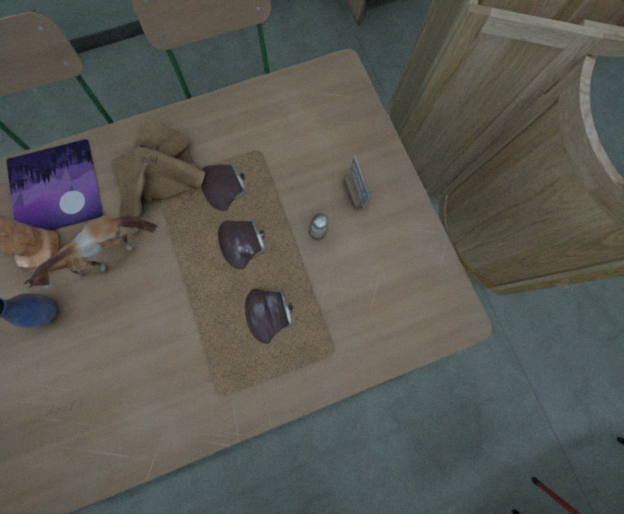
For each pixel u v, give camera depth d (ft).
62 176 2.595
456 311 2.420
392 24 5.761
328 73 2.832
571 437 4.398
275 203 2.566
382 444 4.359
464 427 4.412
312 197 2.594
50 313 2.273
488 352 4.618
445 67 2.825
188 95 3.609
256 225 2.528
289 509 4.191
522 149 2.985
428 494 4.241
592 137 2.299
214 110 2.746
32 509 2.129
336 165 2.654
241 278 2.441
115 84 5.453
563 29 2.316
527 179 2.932
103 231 2.104
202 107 2.751
